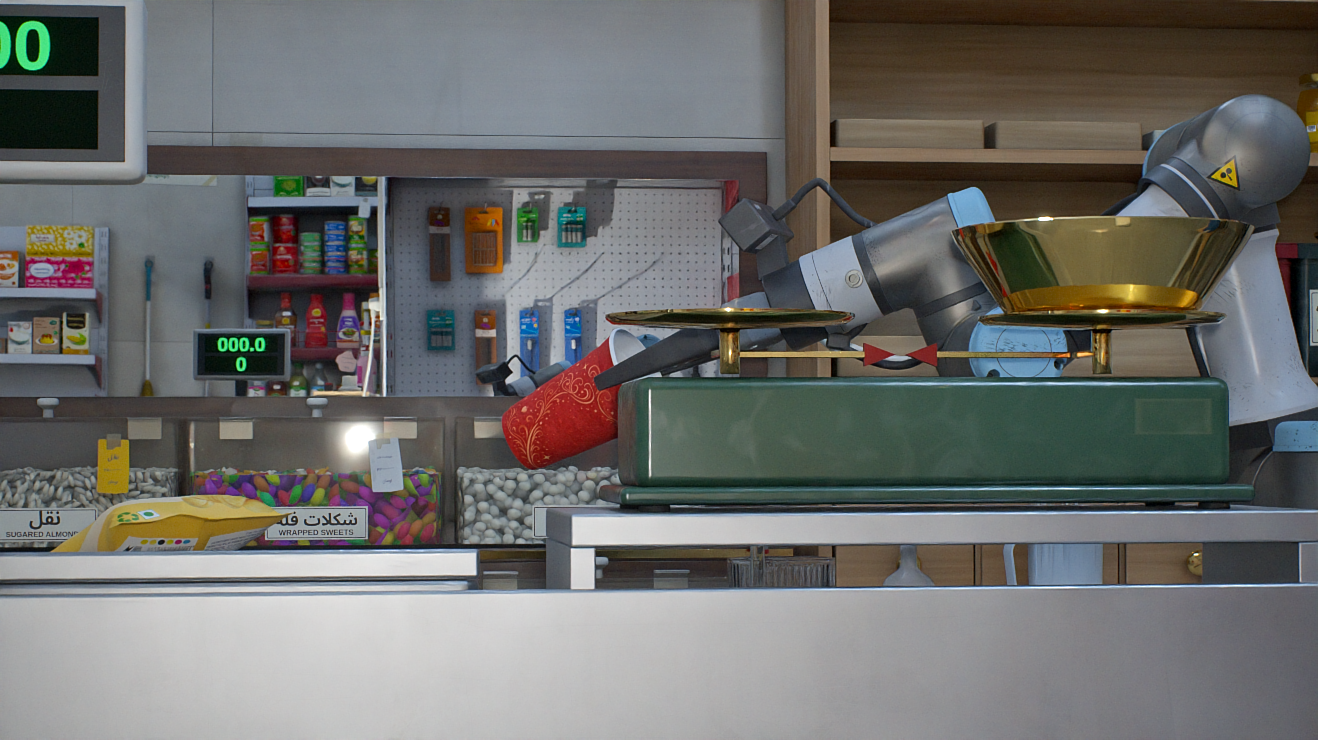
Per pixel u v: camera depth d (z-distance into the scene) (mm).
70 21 1493
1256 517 1447
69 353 3500
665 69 3628
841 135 3426
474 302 3566
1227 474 1480
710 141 3633
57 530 3306
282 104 3564
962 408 1461
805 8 3481
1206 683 1426
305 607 1370
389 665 1375
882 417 1456
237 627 1366
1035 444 1466
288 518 3341
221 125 3554
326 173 3552
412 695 1375
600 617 1388
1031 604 1416
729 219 1835
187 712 1361
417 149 3568
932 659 1409
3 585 1519
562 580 1449
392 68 3584
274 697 1367
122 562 1527
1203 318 1481
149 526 1591
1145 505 1582
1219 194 1748
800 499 1439
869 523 1421
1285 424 1742
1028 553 3312
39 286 3498
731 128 3636
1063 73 3681
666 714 1391
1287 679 1432
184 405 3520
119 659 1358
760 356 1551
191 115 3549
